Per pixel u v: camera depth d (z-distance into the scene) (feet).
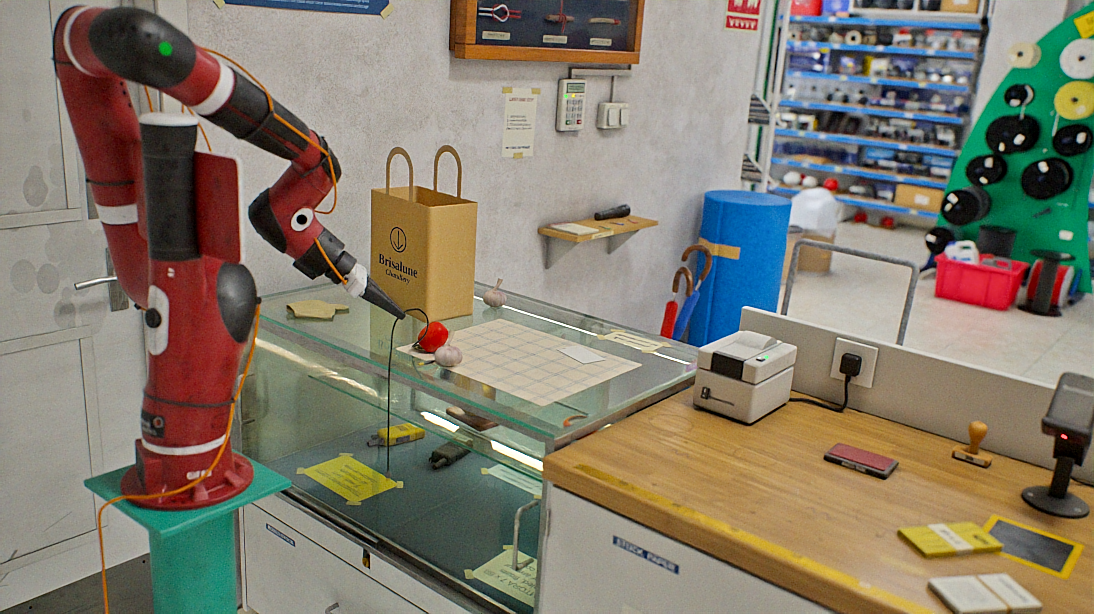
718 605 4.475
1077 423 4.496
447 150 7.095
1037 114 21.136
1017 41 21.292
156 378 4.709
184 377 4.700
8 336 6.334
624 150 10.928
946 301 20.797
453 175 8.812
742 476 4.984
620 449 5.210
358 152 7.861
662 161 11.636
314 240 5.521
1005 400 5.401
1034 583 4.142
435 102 8.409
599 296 11.255
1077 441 4.540
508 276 9.812
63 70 4.585
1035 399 5.294
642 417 5.672
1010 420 5.404
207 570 5.040
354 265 5.671
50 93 6.172
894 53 28.741
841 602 4.034
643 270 11.904
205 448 4.843
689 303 11.574
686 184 12.231
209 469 4.782
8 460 6.534
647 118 11.145
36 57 6.053
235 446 7.595
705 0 11.523
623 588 4.854
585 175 10.447
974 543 4.386
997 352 17.380
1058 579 4.188
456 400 5.613
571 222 10.401
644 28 10.656
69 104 4.693
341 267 5.626
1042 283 20.221
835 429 5.687
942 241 22.012
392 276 7.130
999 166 21.506
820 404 6.026
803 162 30.211
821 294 20.669
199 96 4.576
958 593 3.956
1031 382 5.294
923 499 4.862
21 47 5.969
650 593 4.740
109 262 6.746
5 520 6.619
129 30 4.231
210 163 4.467
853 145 29.984
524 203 9.730
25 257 6.298
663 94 11.291
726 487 4.848
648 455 5.159
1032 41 21.096
